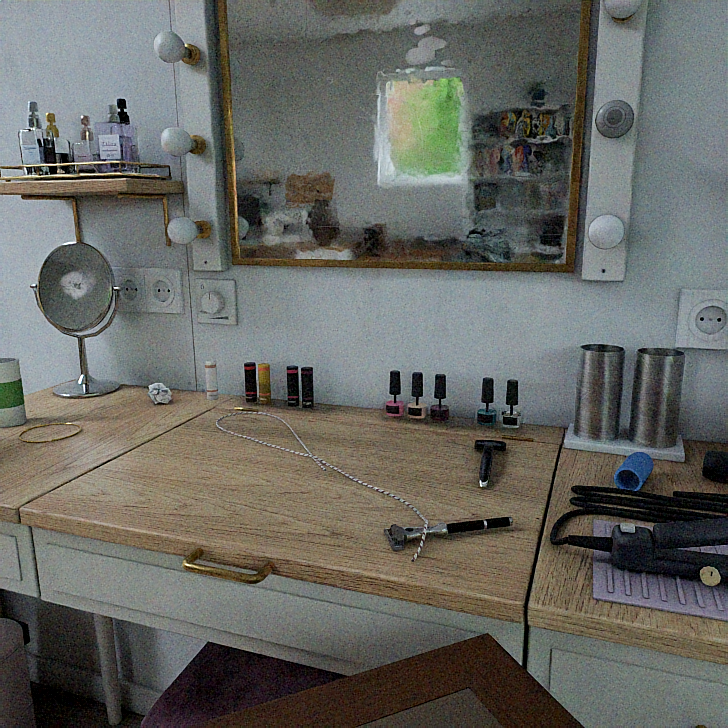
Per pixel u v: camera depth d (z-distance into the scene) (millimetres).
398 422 1023
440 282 1023
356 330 1090
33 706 1385
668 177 884
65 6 1143
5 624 1345
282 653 674
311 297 1105
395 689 484
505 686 486
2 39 1203
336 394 1129
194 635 711
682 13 837
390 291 1054
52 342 1324
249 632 680
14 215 1285
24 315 1334
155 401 1135
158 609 718
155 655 1421
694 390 931
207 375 1143
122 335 1259
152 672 1436
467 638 593
